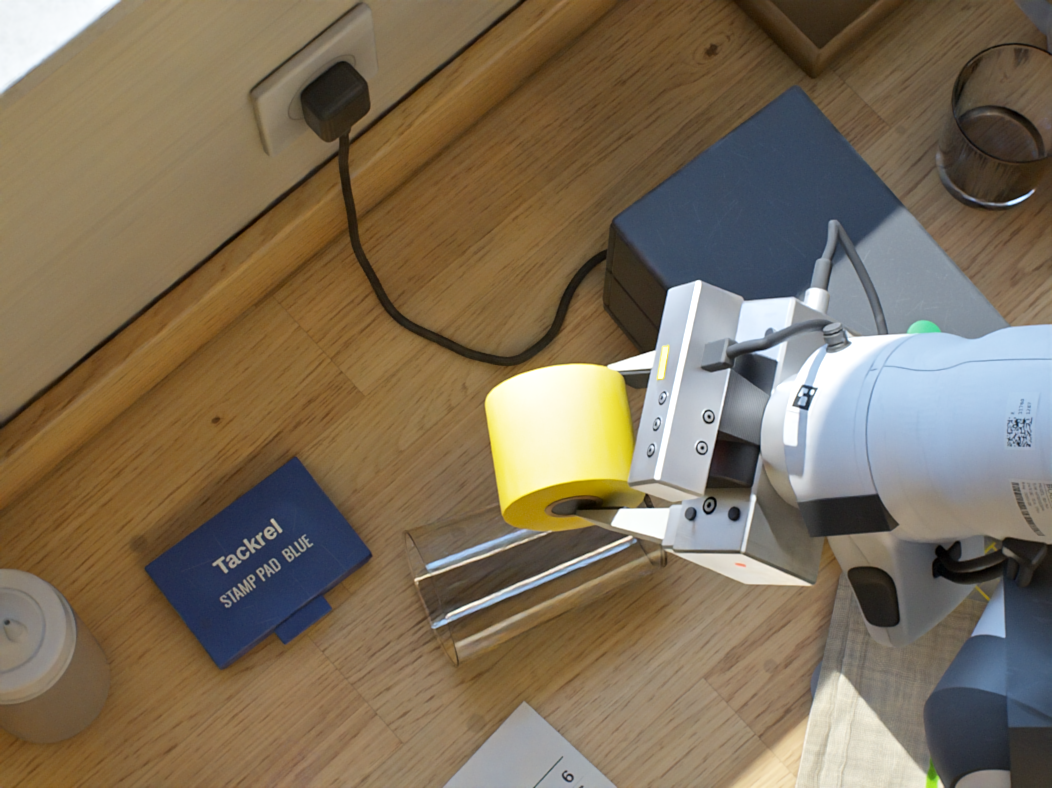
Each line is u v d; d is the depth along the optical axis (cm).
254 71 141.2
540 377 120.2
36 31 122.9
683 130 166.8
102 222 142.0
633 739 155.0
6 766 154.4
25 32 122.9
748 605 157.5
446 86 160.1
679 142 166.6
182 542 156.6
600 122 167.0
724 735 155.2
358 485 159.6
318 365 161.9
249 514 157.1
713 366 108.3
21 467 155.4
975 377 102.4
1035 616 103.0
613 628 157.1
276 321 162.8
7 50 122.6
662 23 169.1
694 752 154.8
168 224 149.0
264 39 138.9
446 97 159.9
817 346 114.7
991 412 101.2
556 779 154.1
